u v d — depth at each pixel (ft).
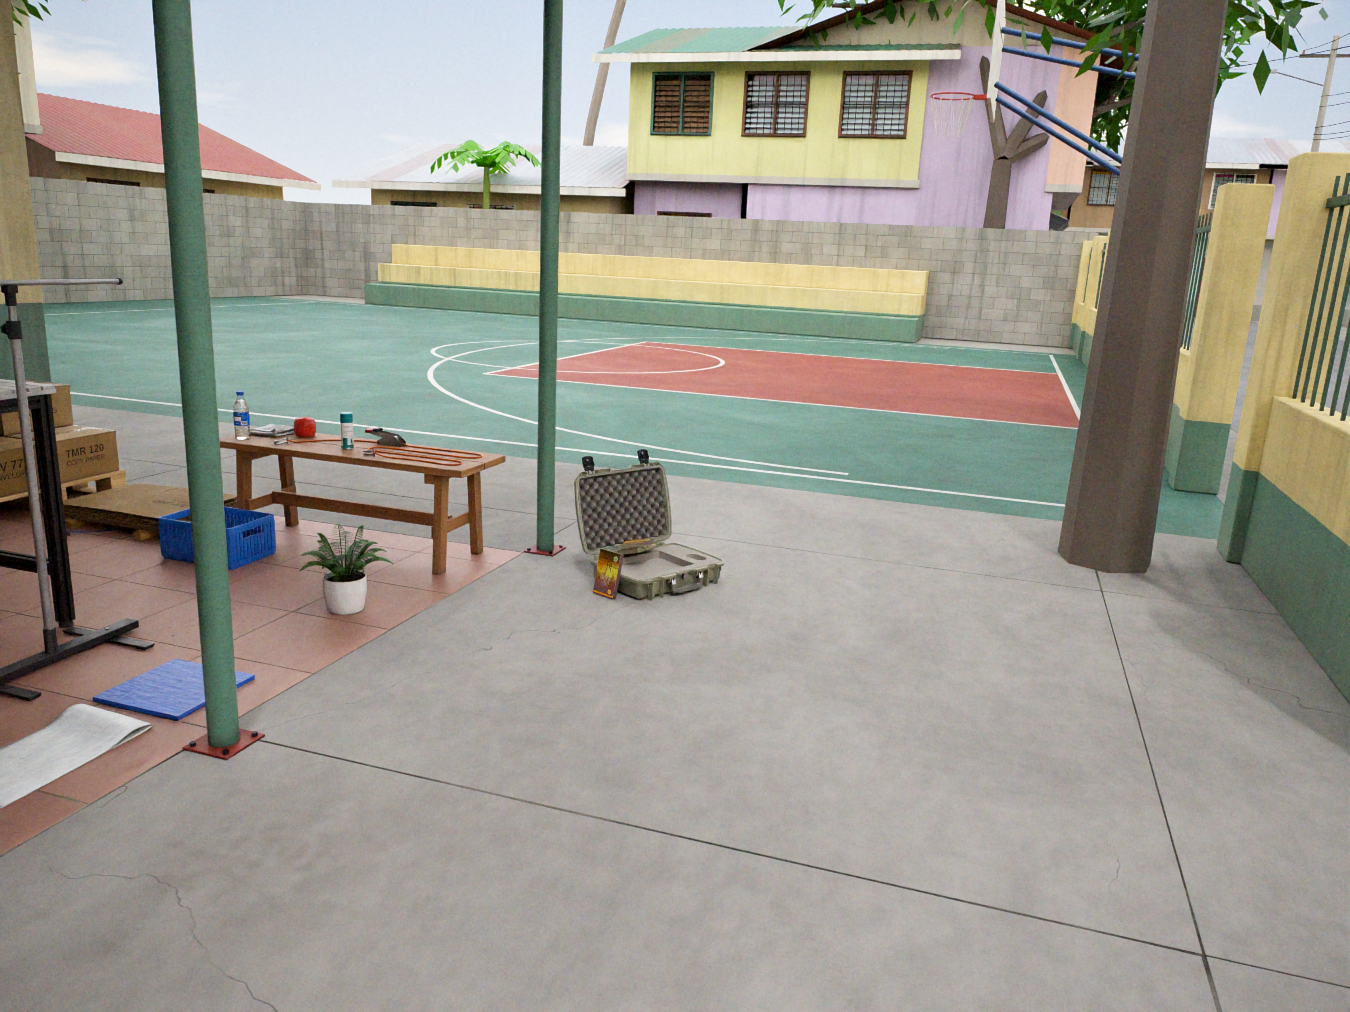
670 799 7.932
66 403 15.897
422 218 69.072
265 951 6.024
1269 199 18.748
